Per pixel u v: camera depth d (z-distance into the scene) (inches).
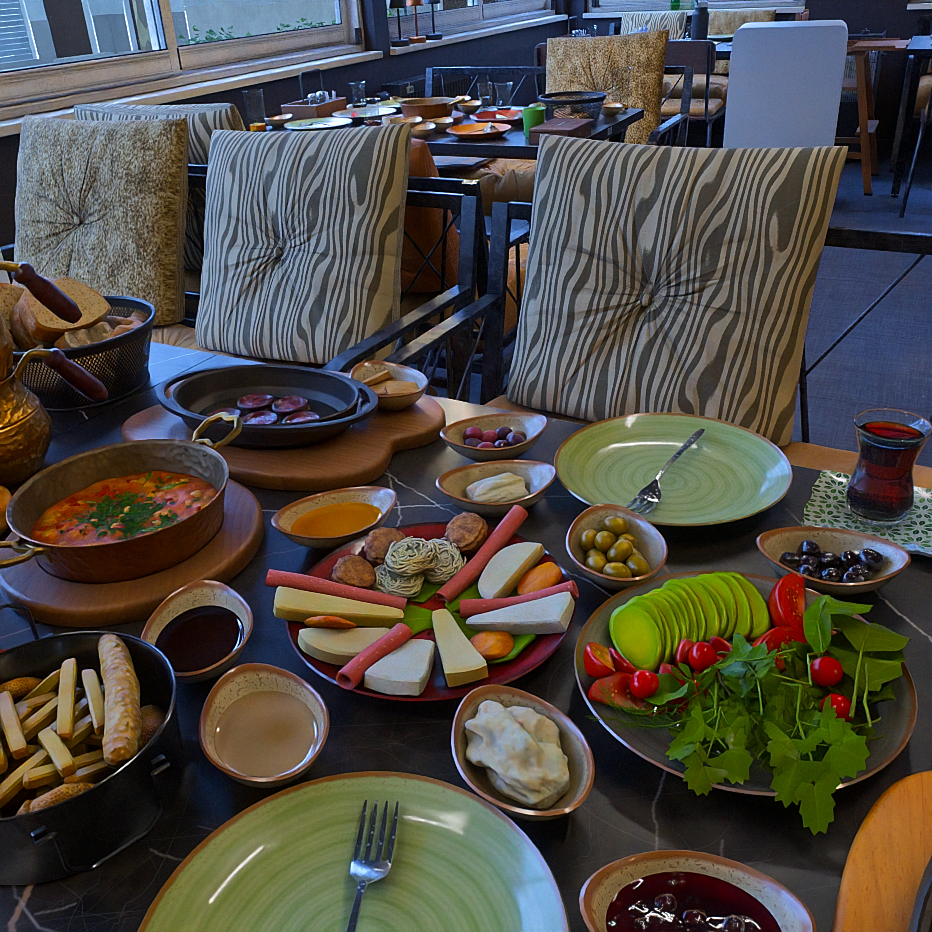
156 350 52.37
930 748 23.91
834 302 139.00
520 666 26.31
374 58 170.11
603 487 35.92
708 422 38.98
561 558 32.28
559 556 32.40
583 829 22.20
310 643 26.63
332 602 28.72
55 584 30.98
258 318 74.97
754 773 22.97
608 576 28.86
